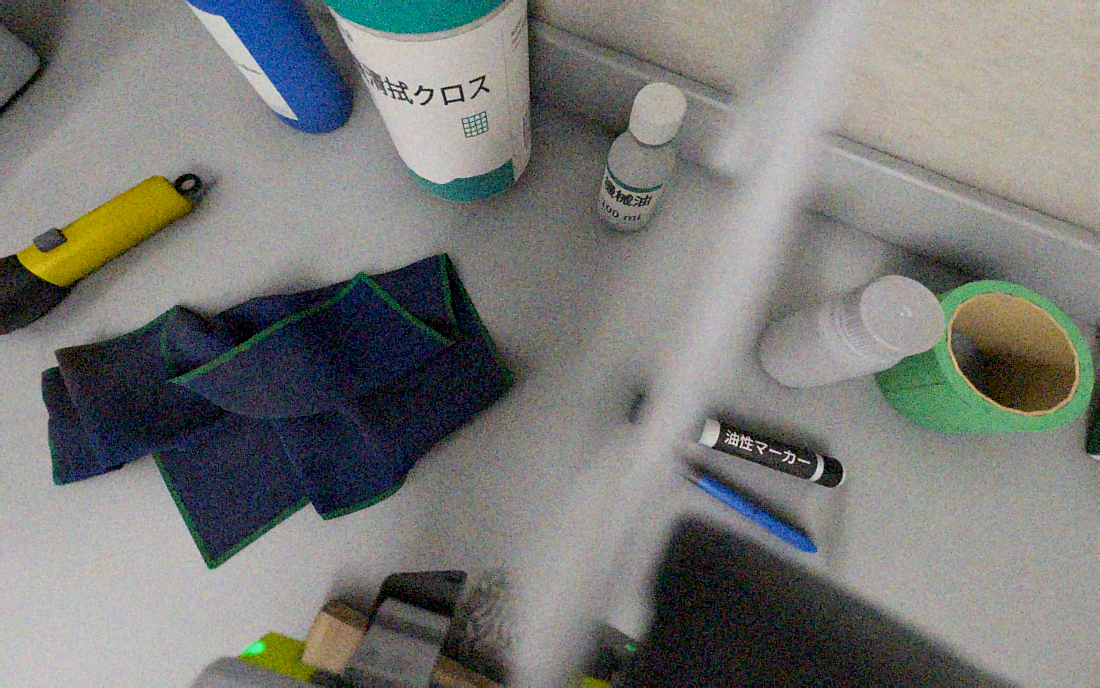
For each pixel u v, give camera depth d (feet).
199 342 0.828
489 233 1.072
